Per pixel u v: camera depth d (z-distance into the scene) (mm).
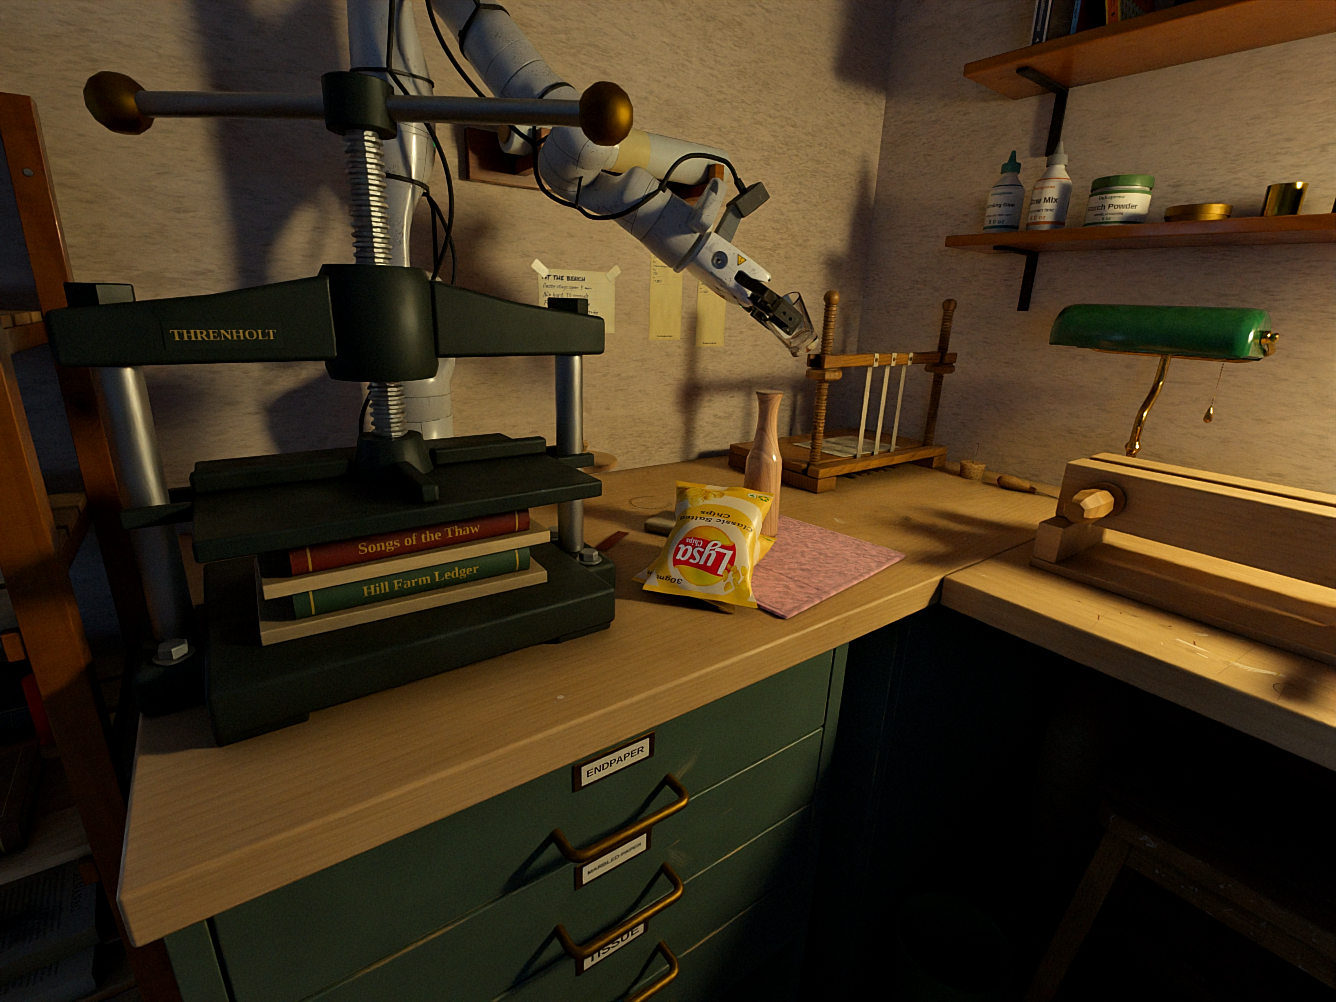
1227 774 820
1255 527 658
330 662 461
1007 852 1343
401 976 472
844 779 903
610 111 472
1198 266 993
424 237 910
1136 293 1067
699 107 1120
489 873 497
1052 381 1199
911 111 1345
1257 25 825
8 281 671
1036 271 1192
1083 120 1090
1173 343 869
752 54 1155
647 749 566
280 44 755
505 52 673
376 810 401
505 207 967
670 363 1230
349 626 511
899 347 1457
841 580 742
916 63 1319
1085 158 1097
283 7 747
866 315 1517
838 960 970
